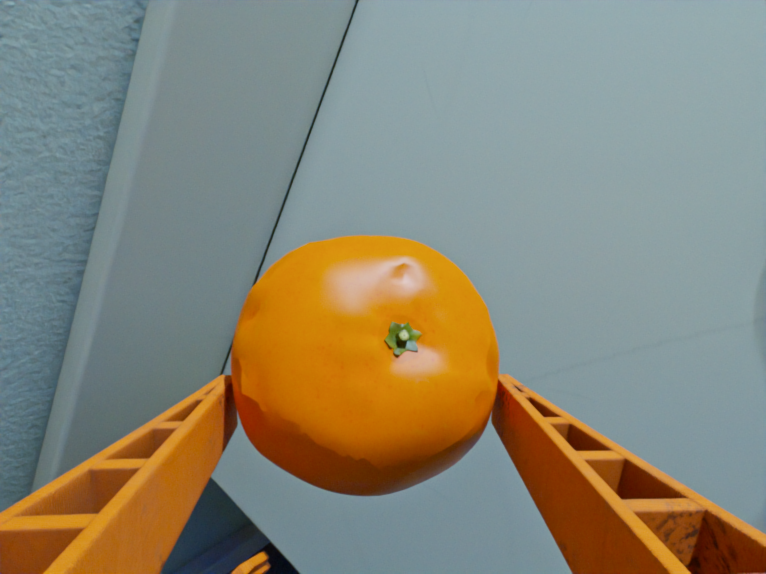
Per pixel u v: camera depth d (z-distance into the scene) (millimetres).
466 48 214
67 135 185
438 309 115
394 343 110
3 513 67
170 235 223
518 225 208
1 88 163
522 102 203
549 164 200
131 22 182
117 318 224
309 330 106
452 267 126
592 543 78
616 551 70
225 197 236
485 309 127
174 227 222
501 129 209
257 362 107
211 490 413
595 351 197
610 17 185
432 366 109
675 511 72
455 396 109
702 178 174
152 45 180
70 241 207
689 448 183
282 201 269
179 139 202
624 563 68
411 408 105
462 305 119
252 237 265
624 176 187
